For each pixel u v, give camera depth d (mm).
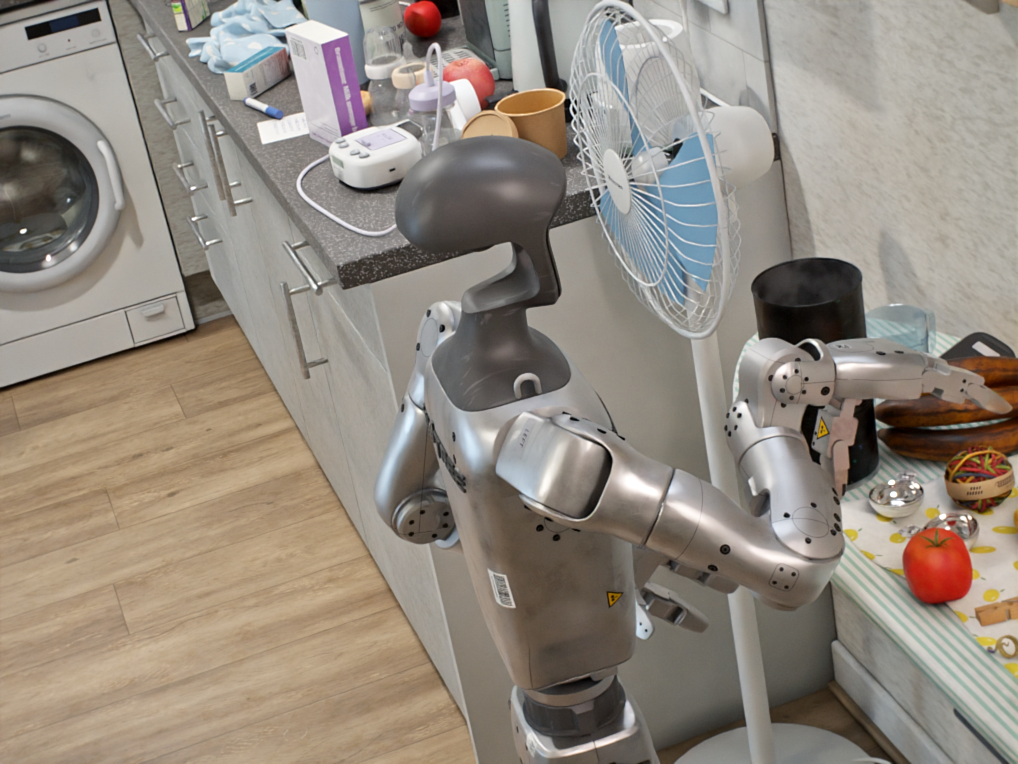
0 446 4193
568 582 1603
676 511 1469
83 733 3191
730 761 2797
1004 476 1705
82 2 4150
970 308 2186
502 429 1534
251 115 3004
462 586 2665
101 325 4449
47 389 4410
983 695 1510
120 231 4376
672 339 2623
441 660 2847
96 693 3288
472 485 1559
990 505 1721
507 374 1565
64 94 4214
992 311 2139
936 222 2202
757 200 2583
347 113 2743
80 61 4198
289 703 3165
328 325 2909
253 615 3419
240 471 3900
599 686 1730
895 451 1837
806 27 2374
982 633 1578
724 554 1471
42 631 3494
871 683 2813
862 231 2399
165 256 4434
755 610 2851
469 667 2721
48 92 4201
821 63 2365
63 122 4190
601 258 2539
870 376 1594
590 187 2412
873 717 2838
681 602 2048
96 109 4250
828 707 2914
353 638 3300
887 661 2759
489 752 2791
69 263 4318
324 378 3131
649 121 2373
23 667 3399
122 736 3165
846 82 2314
